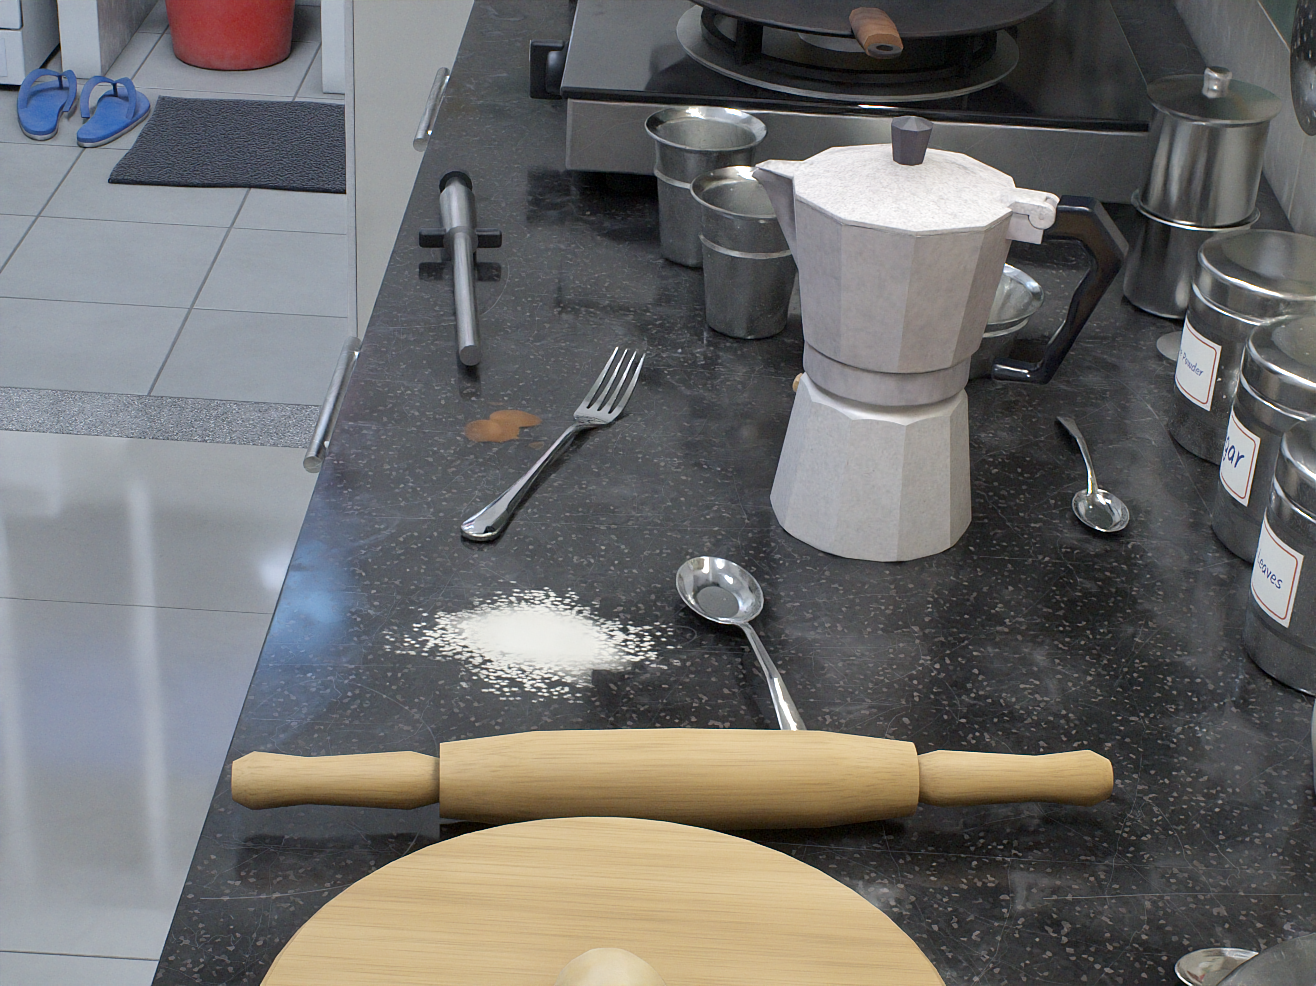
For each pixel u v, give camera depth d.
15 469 2.944
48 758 2.420
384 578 1.126
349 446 1.240
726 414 1.294
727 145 1.477
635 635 1.093
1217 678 1.086
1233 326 1.233
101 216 3.656
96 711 2.497
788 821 0.953
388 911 0.855
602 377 1.305
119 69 4.245
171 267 3.502
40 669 2.560
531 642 1.082
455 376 1.318
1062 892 0.943
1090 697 1.067
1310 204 1.548
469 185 1.535
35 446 2.999
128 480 2.934
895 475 1.146
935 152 1.148
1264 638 1.086
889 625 1.112
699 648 1.086
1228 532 1.187
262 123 4.029
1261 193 1.630
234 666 2.585
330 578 1.123
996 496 1.228
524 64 1.786
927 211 1.083
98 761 2.420
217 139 3.953
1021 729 1.042
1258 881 0.955
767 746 0.951
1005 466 1.258
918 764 0.964
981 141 1.519
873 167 1.110
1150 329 1.422
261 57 4.272
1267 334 1.163
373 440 1.247
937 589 1.143
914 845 0.965
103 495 2.898
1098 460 1.270
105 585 2.717
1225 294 1.231
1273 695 1.076
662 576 1.140
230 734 2.473
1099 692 1.071
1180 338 1.405
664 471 1.233
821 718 1.041
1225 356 1.243
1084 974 0.900
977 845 0.967
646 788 0.939
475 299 1.373
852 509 1.155
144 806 2.358
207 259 3.534
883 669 1.079
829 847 0.960
